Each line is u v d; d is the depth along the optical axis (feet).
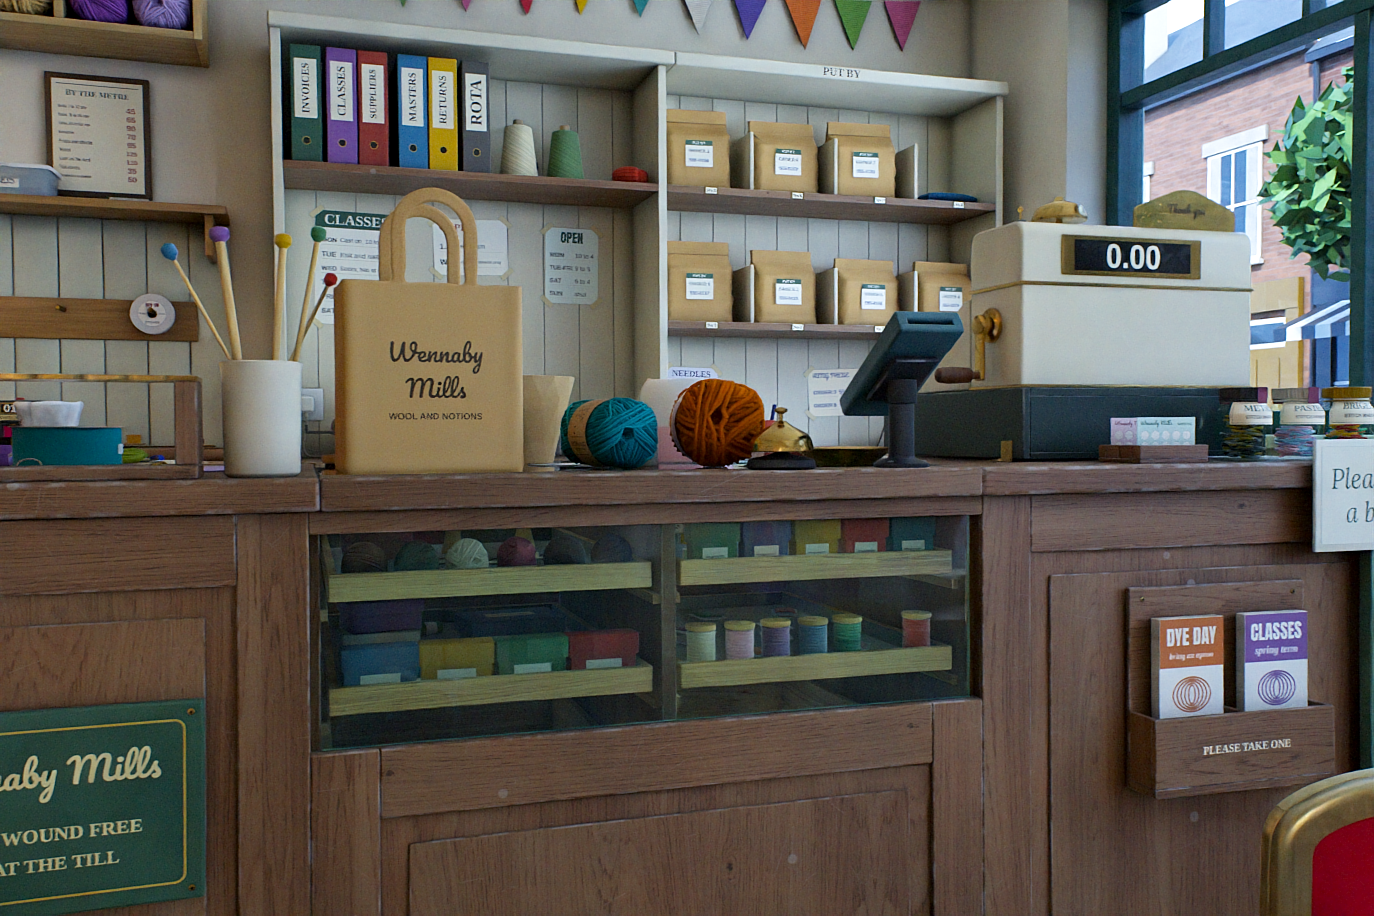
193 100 10.182
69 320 9.864
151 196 10.051
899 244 12.175
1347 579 5.555
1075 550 5.103
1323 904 0.790
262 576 4.096
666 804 4.582
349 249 10.525
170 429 10.132
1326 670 5.527
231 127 10.275
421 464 4.620
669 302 10.800
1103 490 5.051
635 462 4.813
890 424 4.897
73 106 9.860
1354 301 8.534
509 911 4.388
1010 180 11.778
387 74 10.604
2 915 3.844
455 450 4.672
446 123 9.962
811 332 11.112
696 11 11.456
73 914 3.950
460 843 4.328
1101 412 5.723
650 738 4.531
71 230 9.882
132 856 3.954
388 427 4.575
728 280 10.923
